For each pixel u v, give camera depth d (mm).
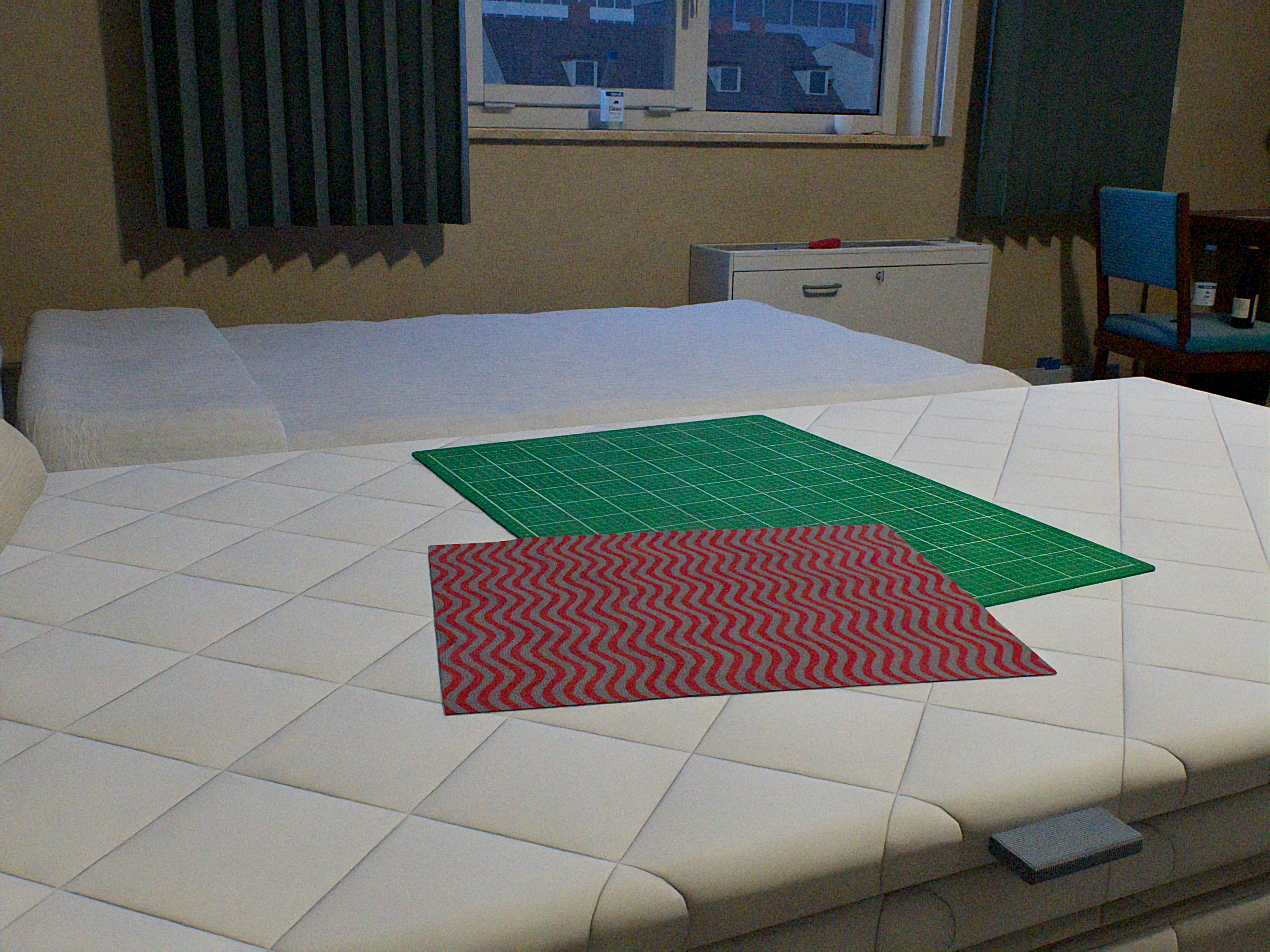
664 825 633
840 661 828
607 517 1114
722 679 796
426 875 587
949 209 3689
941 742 725
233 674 793
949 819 659
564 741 716
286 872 587
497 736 720
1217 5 3920
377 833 621
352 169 2771
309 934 543
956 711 763
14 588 927
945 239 3654
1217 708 775
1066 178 3660
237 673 794
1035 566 1013
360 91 2786
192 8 2612
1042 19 3462
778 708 762
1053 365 3916
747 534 1073
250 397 1680
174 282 2831
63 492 1161
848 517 1129
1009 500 1199
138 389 1704
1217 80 4002
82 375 1757
